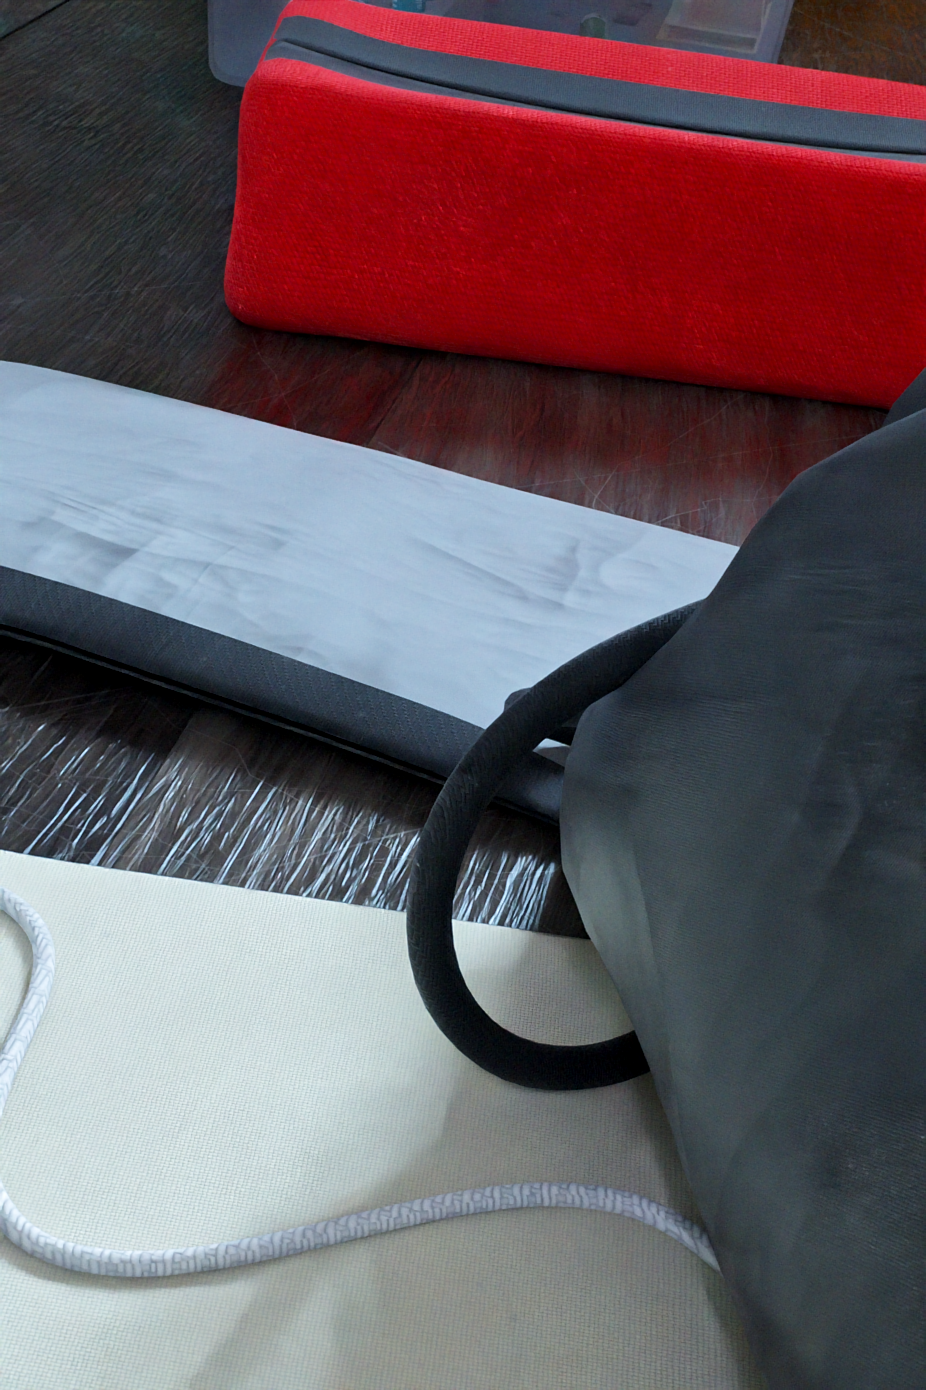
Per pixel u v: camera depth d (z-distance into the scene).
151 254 0.609
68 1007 0.322
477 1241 0.291
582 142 0.542
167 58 0.781
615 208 0.548
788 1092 0.250
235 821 0.374
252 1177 0.296
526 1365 0.273
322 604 0.415
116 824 0.371
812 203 0.544
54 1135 0.299
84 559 0.419
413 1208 0.291
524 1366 0.273
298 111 0.542
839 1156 0.242
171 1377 0.265
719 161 0.542
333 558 0.438
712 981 0.262
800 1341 0.240
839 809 0.248
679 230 0.550
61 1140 0.298
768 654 0.256
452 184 0.548
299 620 0.409
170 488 0.453
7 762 0.384
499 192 0.548
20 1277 0.276
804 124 0.593
